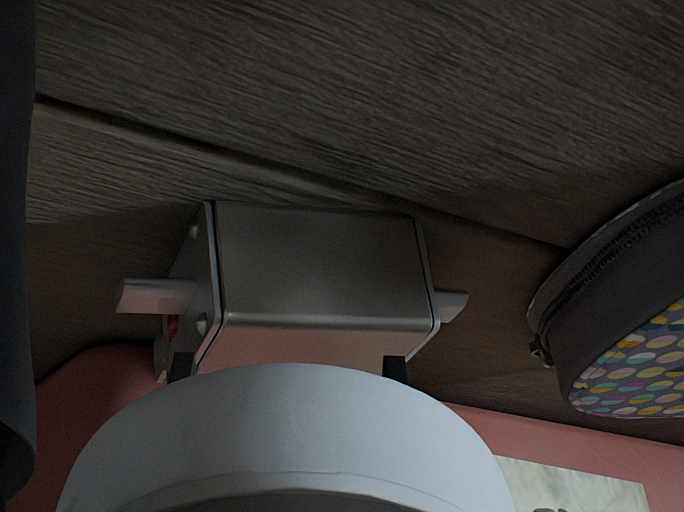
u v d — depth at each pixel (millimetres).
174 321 230
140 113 185
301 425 148
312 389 158
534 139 210
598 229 246
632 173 228
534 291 280
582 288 250
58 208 210
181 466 142
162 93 180
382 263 221
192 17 164
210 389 159
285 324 207
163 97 182
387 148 206
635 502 393
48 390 274
